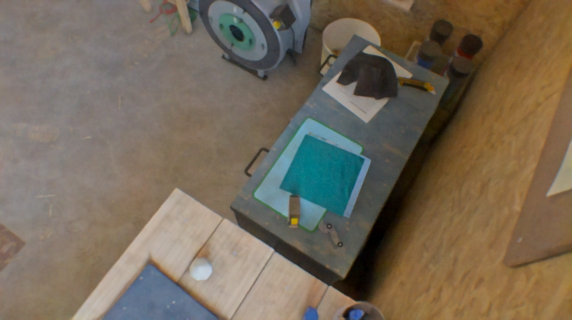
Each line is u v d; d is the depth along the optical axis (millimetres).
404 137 1325
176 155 1899
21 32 2203
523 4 1490
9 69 2088
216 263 954
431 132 1866
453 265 716
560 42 835
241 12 1708
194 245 971
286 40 1804
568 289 376
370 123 1345
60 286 1619
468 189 896
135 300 891
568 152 494
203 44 2203
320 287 937
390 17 1901
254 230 1320
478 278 585
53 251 1680
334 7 2053
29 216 1743
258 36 1780
